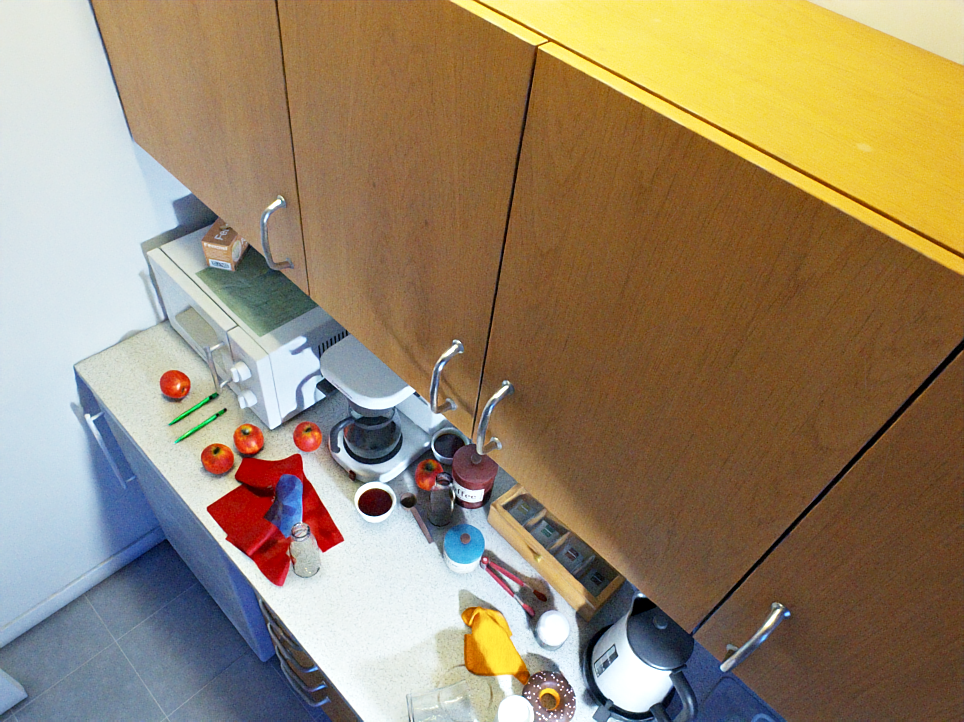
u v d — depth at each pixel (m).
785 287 0.542
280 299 1.542
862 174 0.510
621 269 0.654
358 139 0.856
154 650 2.133
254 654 2.157
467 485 1.472
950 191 0.508
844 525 0.618
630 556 0.892
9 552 1.902
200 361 1.734
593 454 0.837
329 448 1.591
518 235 0.734
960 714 0.633
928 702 0.653
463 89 0.683
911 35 0.681
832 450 0.587
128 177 1.503
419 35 0.689
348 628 1.349
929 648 0.620
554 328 0.769
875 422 0.545
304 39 0.831
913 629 0.622
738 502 0.700
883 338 0.506
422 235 0.862
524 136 0.657
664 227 0.595
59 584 2.131
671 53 0.608
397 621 1.368
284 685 2.109
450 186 0.774
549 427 0.875
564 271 0.711
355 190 0.920
